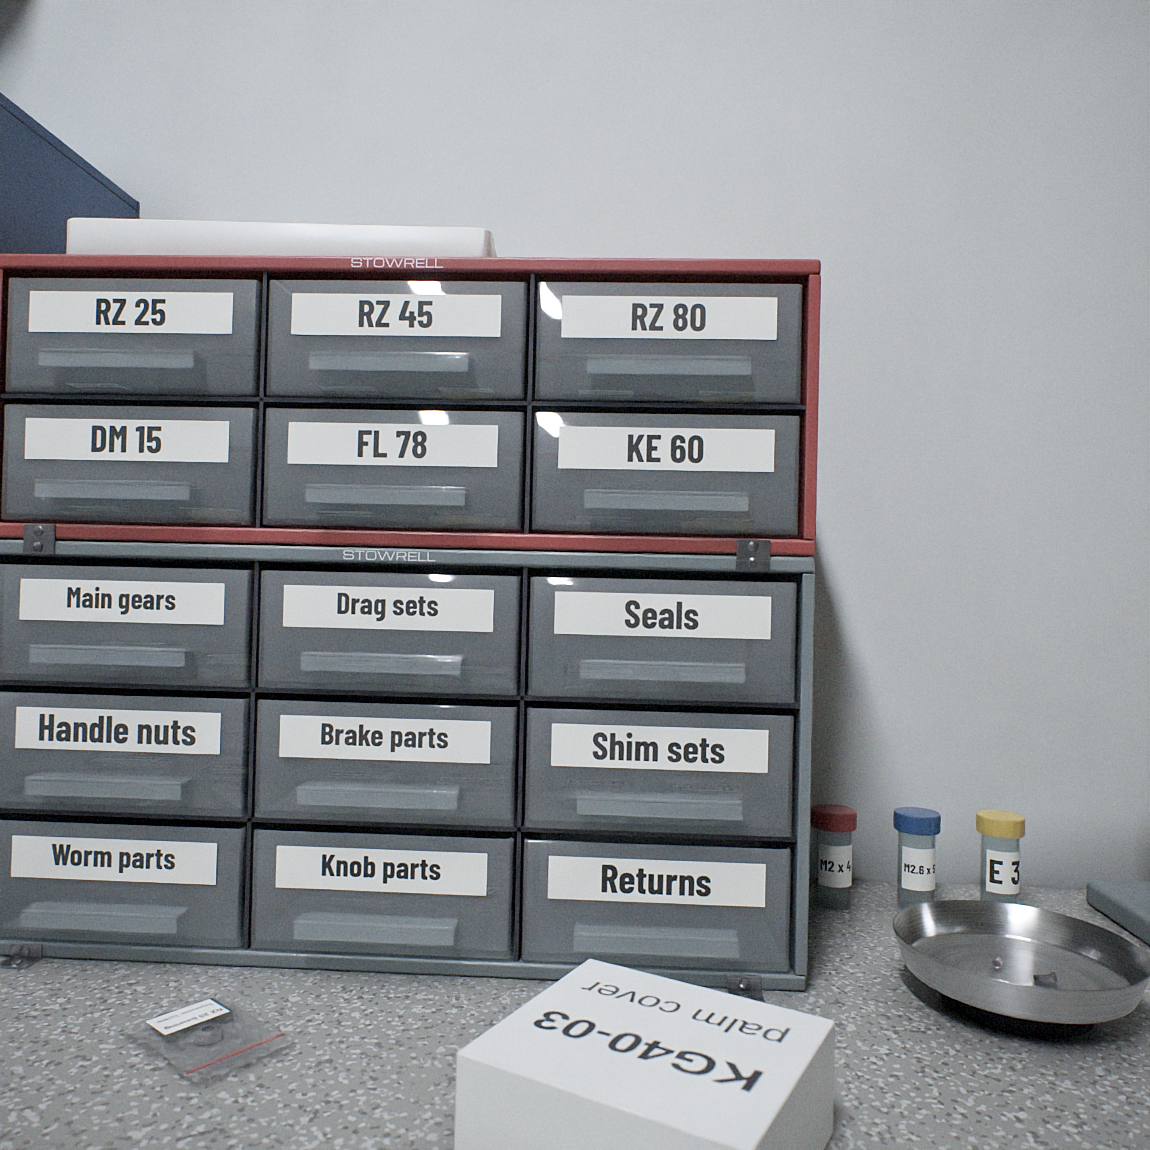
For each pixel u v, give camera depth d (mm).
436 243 476
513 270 455
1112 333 620
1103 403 620
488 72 643
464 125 644
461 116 644
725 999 343
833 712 625
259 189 650
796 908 444
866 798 623
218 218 651
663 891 446
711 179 635
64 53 658
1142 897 545
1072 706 617
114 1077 354
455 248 476
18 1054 369
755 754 445
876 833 622
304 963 454
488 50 644
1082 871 615
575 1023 322
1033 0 626
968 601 622
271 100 651
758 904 444
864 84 631
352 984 440
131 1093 343
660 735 447
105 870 459
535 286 461
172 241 476
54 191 539
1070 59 624
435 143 644
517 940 451
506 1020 323
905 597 624
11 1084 347
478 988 439
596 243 638
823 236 630
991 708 620
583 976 360
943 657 622
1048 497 620
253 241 476
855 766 624
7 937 466
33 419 465
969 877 619
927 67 629
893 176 629
